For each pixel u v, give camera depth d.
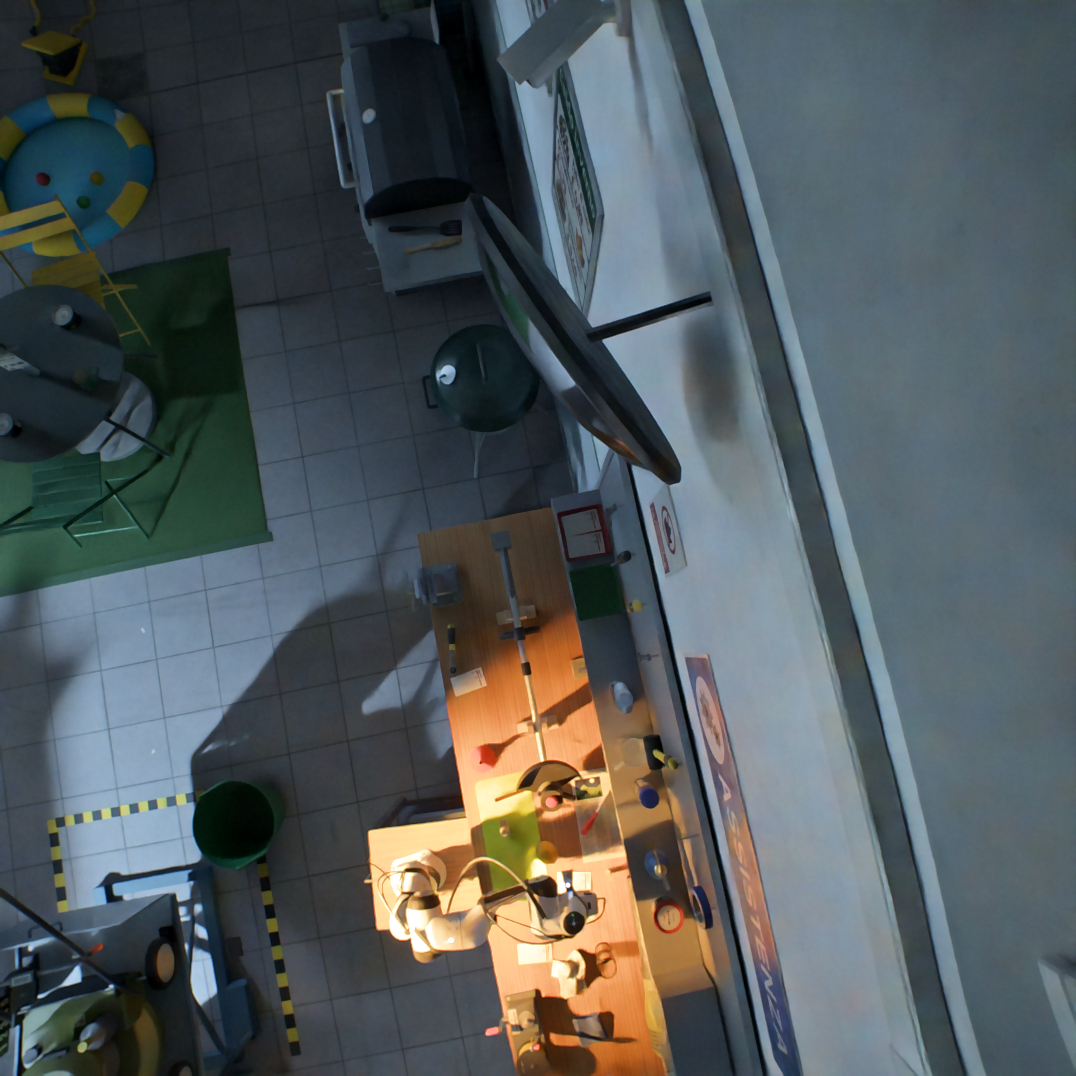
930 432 0.684
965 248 0.580
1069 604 0.544
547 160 2.718
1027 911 0.664
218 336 4.245
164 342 4.234
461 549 3.190
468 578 3.172
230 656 3.986
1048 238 0.491
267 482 4.130
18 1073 3.155
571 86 1.963
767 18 0.818
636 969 2.954
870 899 0.925
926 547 0.730
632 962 2.957
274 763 3.909
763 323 0.978
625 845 2.595
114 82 4.488
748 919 1.847
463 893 3.138
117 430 4.102
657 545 2.085
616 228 1.812
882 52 0.626
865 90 0.665
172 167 4.407
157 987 3.068
